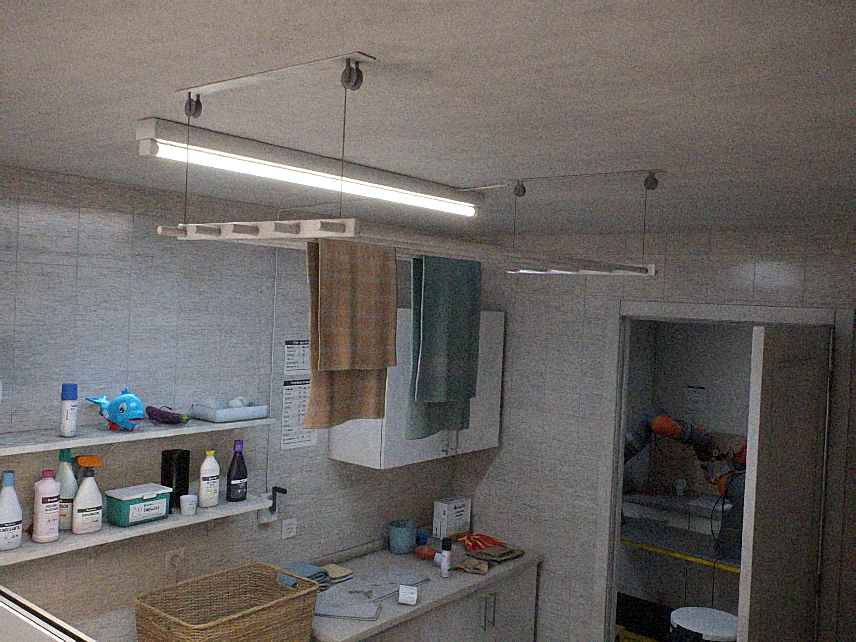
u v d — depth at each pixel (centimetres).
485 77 130.2
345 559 379.1
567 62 120.3
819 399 319.1
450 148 191.9
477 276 200.2
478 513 435.3
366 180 222.9
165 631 258.9
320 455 365.6
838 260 327.1
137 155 222.6
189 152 181.0
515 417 421.6
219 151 184.7
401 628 323.1
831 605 325.8
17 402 258.8
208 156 184.9
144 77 139.8
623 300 383.6
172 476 292.6
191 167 240.0
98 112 169.7
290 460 351.6
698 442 506.4
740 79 125.0
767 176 210.7
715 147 176.9
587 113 151.3
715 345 556.3
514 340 422.6
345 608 318.9
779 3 93.9
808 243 334.2
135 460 292.7
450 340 192.4
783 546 286.9
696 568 507.0
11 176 254.0
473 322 200.1
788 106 139.7
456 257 178.3
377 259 156.3
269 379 340.1
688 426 504.7
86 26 113.7
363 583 347.7
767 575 272.6
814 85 126.4
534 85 133.7
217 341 318.4
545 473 410.0
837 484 325.0
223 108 160.7
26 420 261.3
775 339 266.1
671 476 573.0
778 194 240.8
